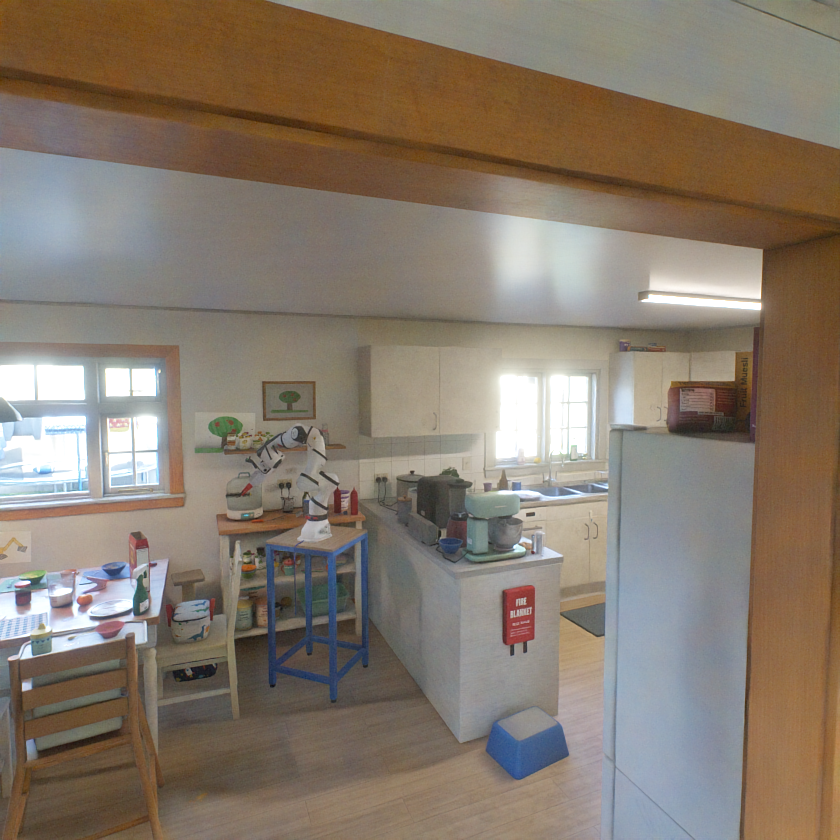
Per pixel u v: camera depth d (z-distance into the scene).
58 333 3.498
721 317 4.415
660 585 1.531
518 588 2.800
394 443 4.424
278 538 3.249
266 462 3.602
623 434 1.649
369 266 2.435
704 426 1.526
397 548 3.556
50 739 1.873
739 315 4.284
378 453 4.376
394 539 3.607
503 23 0.586
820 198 0.774
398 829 2.220
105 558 3.679
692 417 1.518
